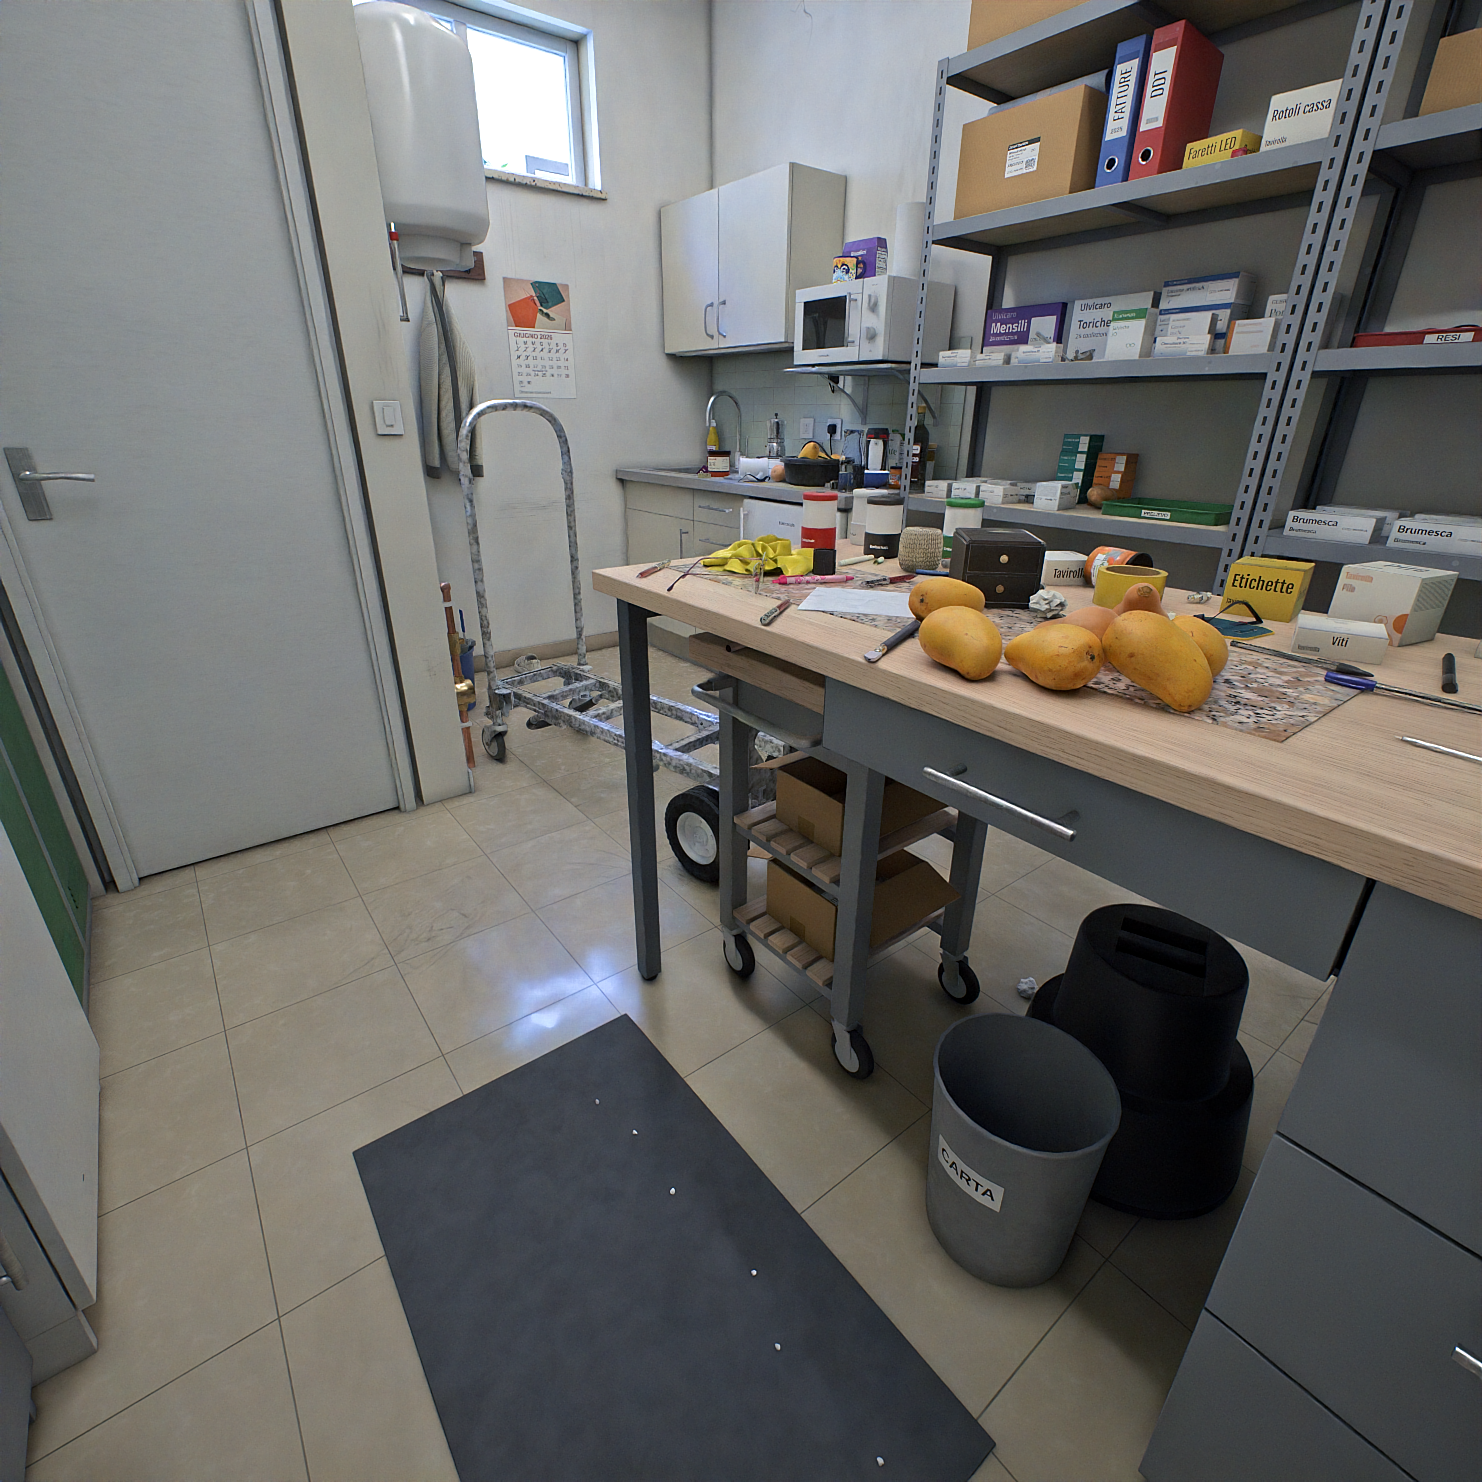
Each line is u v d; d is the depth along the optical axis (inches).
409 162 78.84
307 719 83.67
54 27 57.34
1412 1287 22.73
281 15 64.55
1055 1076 45.53
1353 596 37.42
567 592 148.85
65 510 66.22
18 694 67.39
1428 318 70.04
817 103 117.98
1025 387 102.16
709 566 53.46
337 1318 40.84
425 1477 34.77
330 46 66.53
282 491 75.57
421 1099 53.89
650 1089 54.66
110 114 60.49
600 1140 50.79
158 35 60.74
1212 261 82.19
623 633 53.30
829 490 109.06
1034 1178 38.17
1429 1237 22.06
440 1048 58.23
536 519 140.36
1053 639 29.06
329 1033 59.54
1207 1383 29.28
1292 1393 26.59
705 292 131.53
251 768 81.77
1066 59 83.33
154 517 70.10
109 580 69.54
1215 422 85.53
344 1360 39.03
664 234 136.68
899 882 58.22
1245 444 83.74
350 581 81.94
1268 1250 26.06
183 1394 37.63
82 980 60.39
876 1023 60.97
